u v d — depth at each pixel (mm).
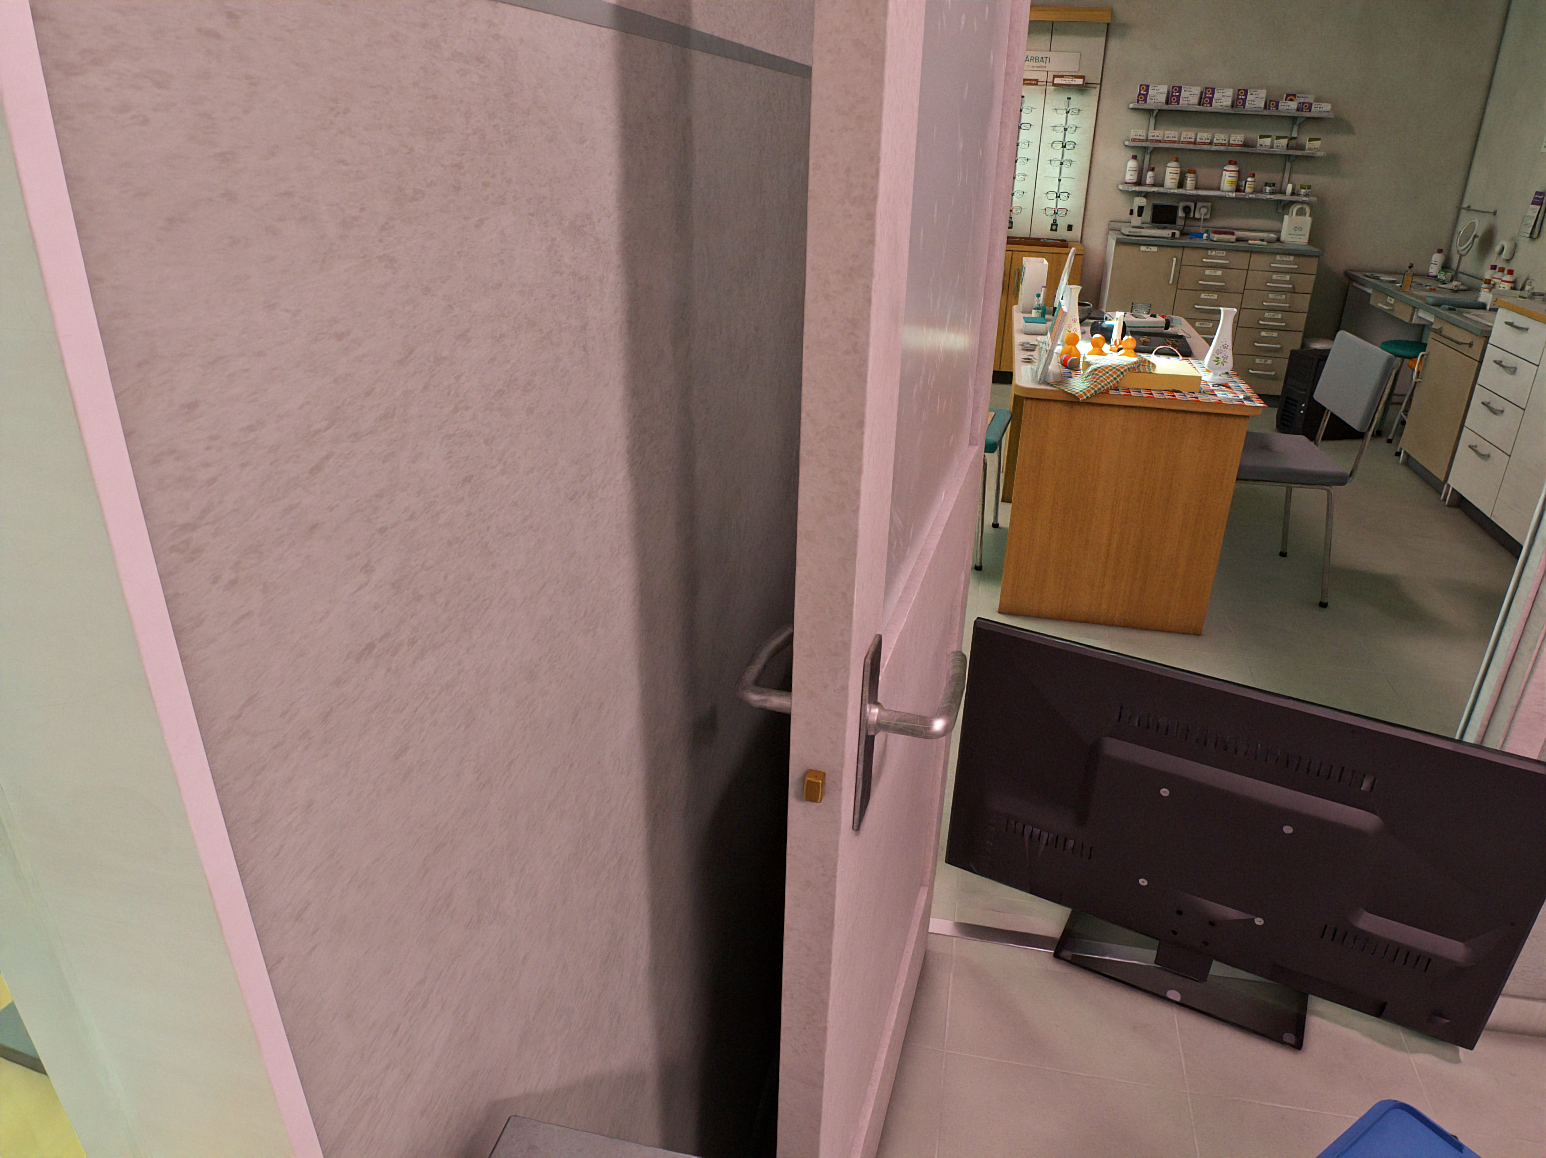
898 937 1420
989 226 1227
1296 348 5490
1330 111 5352
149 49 234
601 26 496
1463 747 1437
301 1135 337
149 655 253
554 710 538
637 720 685
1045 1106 1556
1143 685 1654
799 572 627
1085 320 3879
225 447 277
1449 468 4222
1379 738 1489
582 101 485
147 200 240
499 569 455
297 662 319
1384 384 2961
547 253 467
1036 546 3049
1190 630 3055
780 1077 822
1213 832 1660
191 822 273
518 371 452
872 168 518
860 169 520
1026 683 1764
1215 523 2905
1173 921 1760
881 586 715
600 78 503
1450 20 5053
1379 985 1604
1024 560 3076
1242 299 5448
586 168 500
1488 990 1535
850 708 663
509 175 422
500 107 407
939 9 693
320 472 321
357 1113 379
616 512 600
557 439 503
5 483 237
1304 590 3380
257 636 299
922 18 568
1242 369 5597
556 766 549
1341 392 3182
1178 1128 1520
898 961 1481
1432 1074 1606
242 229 273
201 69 251
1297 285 5358
